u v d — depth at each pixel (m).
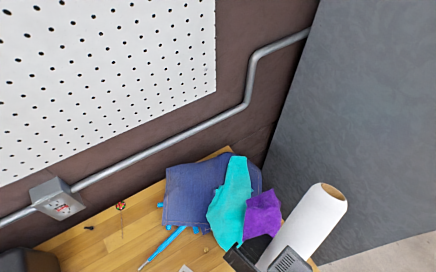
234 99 0.697
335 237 0.919
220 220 0.659
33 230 0.656
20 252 0.504
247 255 0.403
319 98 0.662
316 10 0.601
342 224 0.841
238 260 0.398
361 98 0.552
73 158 0.538
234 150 0.953
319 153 0.770
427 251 1.524
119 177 0.684
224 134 0.820
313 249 0.424
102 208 0.759
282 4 0.528
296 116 0.783
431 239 1.558
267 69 0.675
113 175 0.663
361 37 0.487
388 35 0.443
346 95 0.583
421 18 0.394
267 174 1.189
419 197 0.540
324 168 0.784
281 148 0.957
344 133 0.643
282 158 0.988
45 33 0.322
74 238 0.656
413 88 0.448
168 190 0.673
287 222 0.439
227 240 0.662
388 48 0.453
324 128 0.699
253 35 0.551
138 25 0.379
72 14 0.321
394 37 0.436
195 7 0.407
